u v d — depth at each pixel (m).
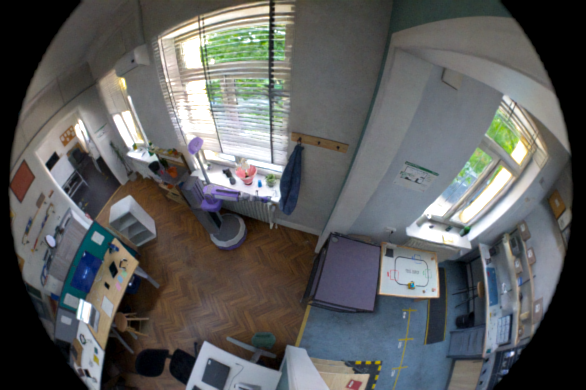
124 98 1.421
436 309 1.618
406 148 1.151
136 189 3.036
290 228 2.712
